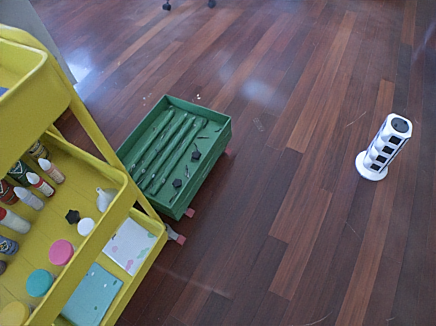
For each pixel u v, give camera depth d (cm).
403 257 85.4
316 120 120.7
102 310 70.0
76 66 157.4
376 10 175.8
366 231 91.9
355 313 77.6
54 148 66.5
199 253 92.5
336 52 147.9
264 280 86.2
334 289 82.4
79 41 174.2
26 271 49.4
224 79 138.9
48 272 45.4
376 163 97.2
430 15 170.5
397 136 82.1
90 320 68.6
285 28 163.4
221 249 92.9
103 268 77.2
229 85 136.1
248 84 135.7
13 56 32.8
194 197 104.2
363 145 112.0
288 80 136.0
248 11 177.6
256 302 82.5
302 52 148.6
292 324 77.9
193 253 92.7
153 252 75.3
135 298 85.0
